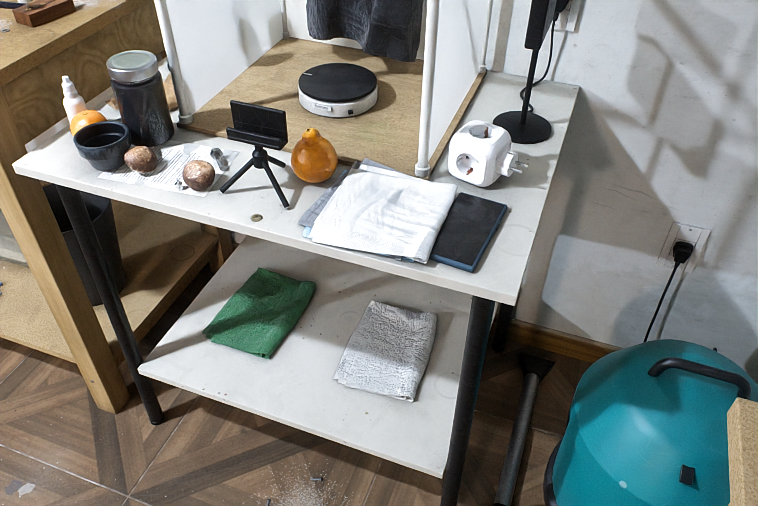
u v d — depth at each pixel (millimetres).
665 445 992
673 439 990
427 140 927
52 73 1109
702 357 1084
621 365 1102
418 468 1191
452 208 907
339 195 922
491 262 837
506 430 1494
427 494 1375
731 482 502
